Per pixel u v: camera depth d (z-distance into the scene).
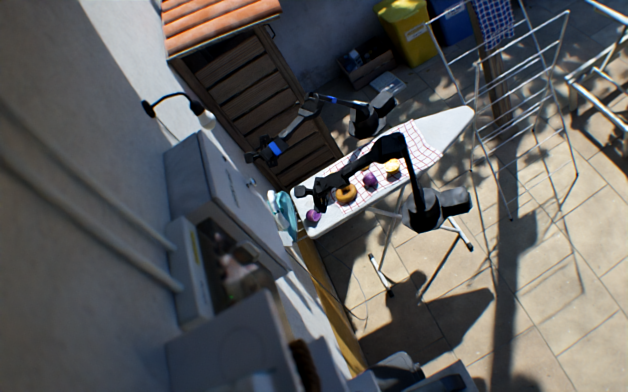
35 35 0.970
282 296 1.778
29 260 0.615
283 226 2.110
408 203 1.867
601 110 2.491
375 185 2.102
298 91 2.497
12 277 0.559
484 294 2.453
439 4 3.422
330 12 3.727
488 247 2.606
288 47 3.826
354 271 2.914
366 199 2.077
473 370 2.230
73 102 1.019
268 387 0.674
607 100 2.770
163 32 2.321
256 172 2.681
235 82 2.337
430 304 2.564
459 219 2.801
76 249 0.752
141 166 1.223
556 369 2.024
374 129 2.299
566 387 1.943
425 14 3.449
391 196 3.132
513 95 3.168
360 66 3.986
